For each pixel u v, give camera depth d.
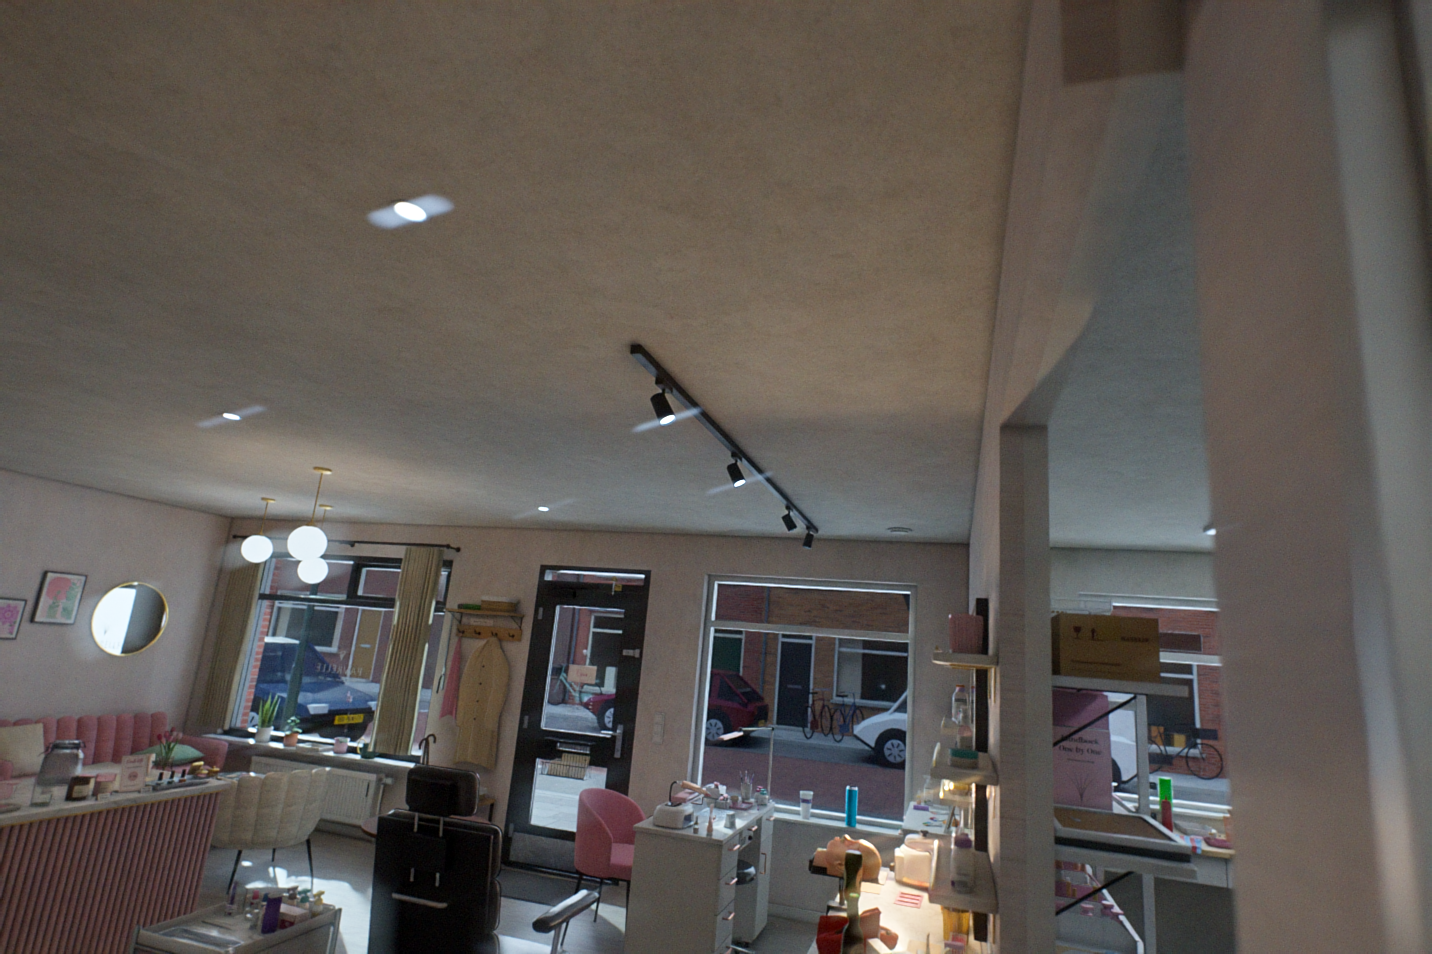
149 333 2.547
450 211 1.650
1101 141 0.772
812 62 1.155
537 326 2.223
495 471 4.259
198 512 7.020
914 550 5.433
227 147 1.489
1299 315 0.437
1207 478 3.213
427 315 2.210
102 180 1.643
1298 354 0.437
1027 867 1.464
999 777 1.515
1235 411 0.535
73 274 2.133
